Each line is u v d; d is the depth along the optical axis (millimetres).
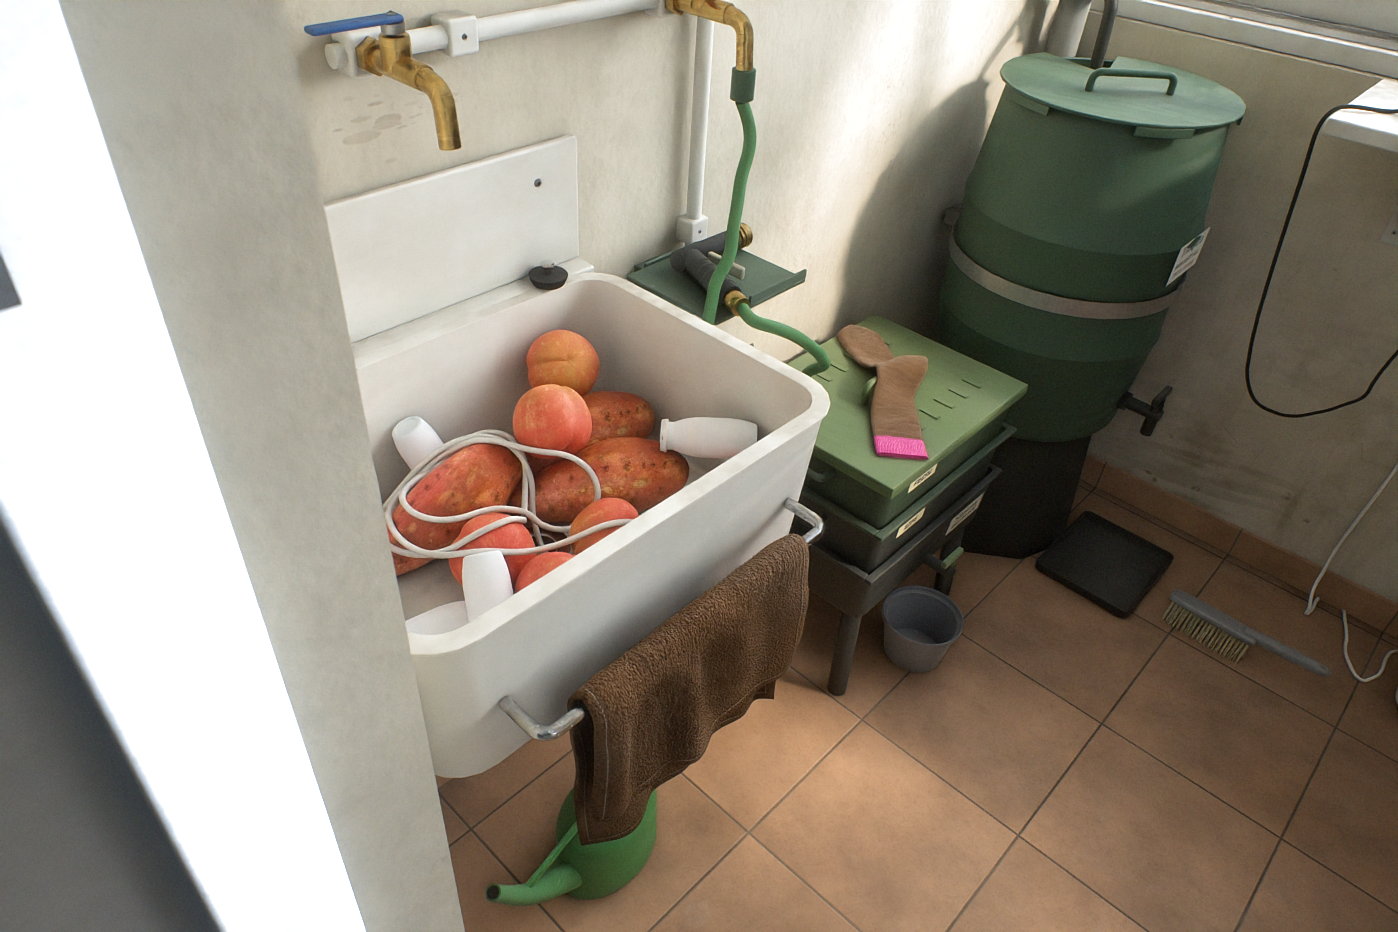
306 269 383
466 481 950
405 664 545
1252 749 1630
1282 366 1796
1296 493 1876
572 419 983
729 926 1344
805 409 965
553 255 1124
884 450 1402
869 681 1701
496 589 856
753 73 1020
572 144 1065
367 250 937
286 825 501
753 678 965
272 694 449
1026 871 1433
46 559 338
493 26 909
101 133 291
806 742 1593
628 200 1196
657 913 1353
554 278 1088
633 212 1213
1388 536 1791
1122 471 2116
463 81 945
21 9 260
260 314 378
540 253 1107
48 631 375
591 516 932
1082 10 1719
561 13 959
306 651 483
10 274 288
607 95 1090
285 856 512
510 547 906
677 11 1049
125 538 356
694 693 845
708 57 1141
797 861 1426
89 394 322
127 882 467
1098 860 1453
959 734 1622
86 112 283
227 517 386
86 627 362
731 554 940
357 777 561
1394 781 1594
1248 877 1444
